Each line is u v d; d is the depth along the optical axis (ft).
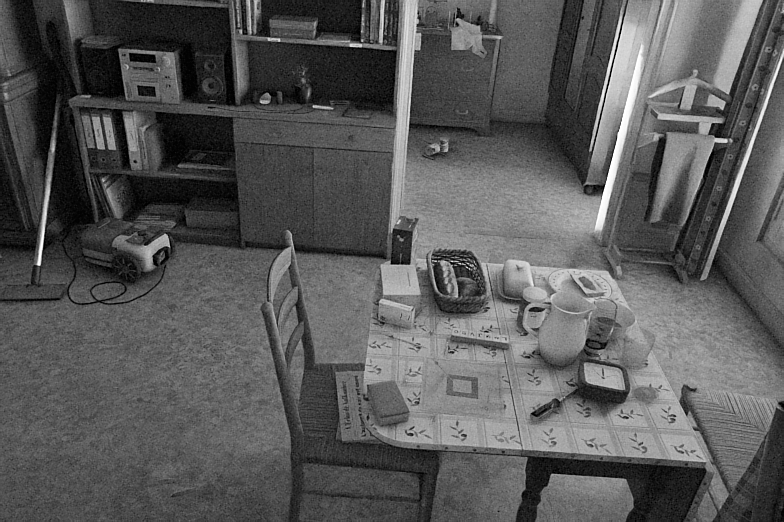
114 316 9.506
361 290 10.557
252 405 8.042
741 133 10.157
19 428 7.470
